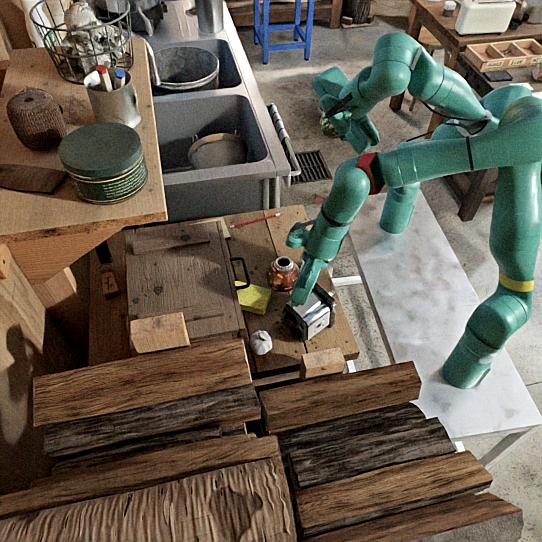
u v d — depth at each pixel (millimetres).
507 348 2109
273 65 3690
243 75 1825
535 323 2197
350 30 4099
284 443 949
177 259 1117
